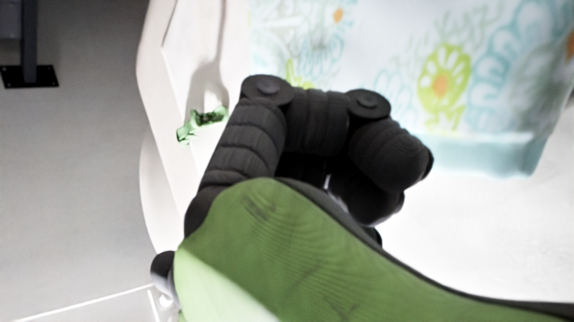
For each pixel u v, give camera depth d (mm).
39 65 1529
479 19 199
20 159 1434
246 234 94
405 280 87
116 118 1582
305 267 89
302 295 89
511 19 191
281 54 316
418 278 88
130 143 1576
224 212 98
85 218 1456
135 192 1537
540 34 188
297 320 90
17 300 1328
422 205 291
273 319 93
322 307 88
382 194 140
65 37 1592
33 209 1409
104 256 1446
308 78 293
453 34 207
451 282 286
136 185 1544
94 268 1425
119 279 1443
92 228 1456
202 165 526
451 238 279
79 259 1417
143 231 1511
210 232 100
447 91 213
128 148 1569
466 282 277
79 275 1405
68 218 1438
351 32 261
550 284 240
